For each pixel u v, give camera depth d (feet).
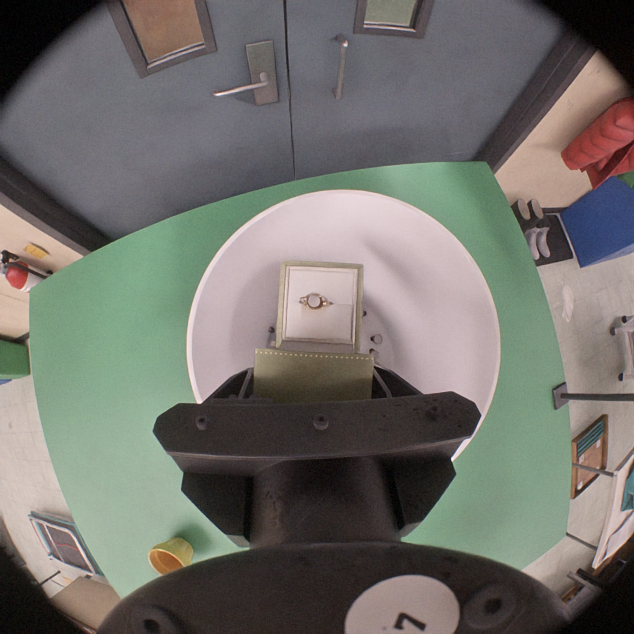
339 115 2.527
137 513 1.722
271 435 0.279
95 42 0.758
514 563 1.709
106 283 2.011
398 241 1.128
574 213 4.959
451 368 1.147
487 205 2.239
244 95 1.984
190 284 2.032
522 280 2.139
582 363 4.932
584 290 5.227
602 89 1.222
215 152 2.625
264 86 1.768
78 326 1.944
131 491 1.754
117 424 1.841
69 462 1.741
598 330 5.085
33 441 4.160
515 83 1.936
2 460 3.875
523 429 1.941
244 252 0.980
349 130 2.796
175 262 2.055
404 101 2.399
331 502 0.267
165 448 0.254
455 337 1.137
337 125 2.681
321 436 0.280
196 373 0.819
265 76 1.744
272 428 0.287
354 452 0.265
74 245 2.614
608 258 4.890
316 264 0.695
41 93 0.830
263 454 0.261
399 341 1.830
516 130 2.561
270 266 1.252
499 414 1.957
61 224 2.276
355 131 2.828
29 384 4.388
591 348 5.001
